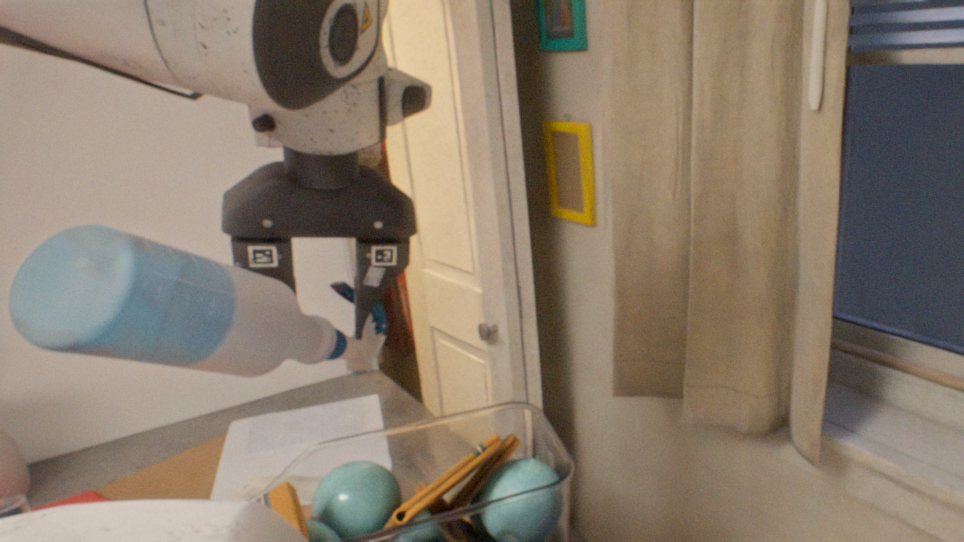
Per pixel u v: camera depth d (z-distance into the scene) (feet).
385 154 4.788
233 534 0.595
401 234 1.795
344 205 1.688
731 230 2.877
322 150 1.504
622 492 4.621
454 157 3.917
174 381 3.445
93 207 3.091
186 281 1.361
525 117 4.474
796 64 2.593
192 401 3.518
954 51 2.485
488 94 3.551
